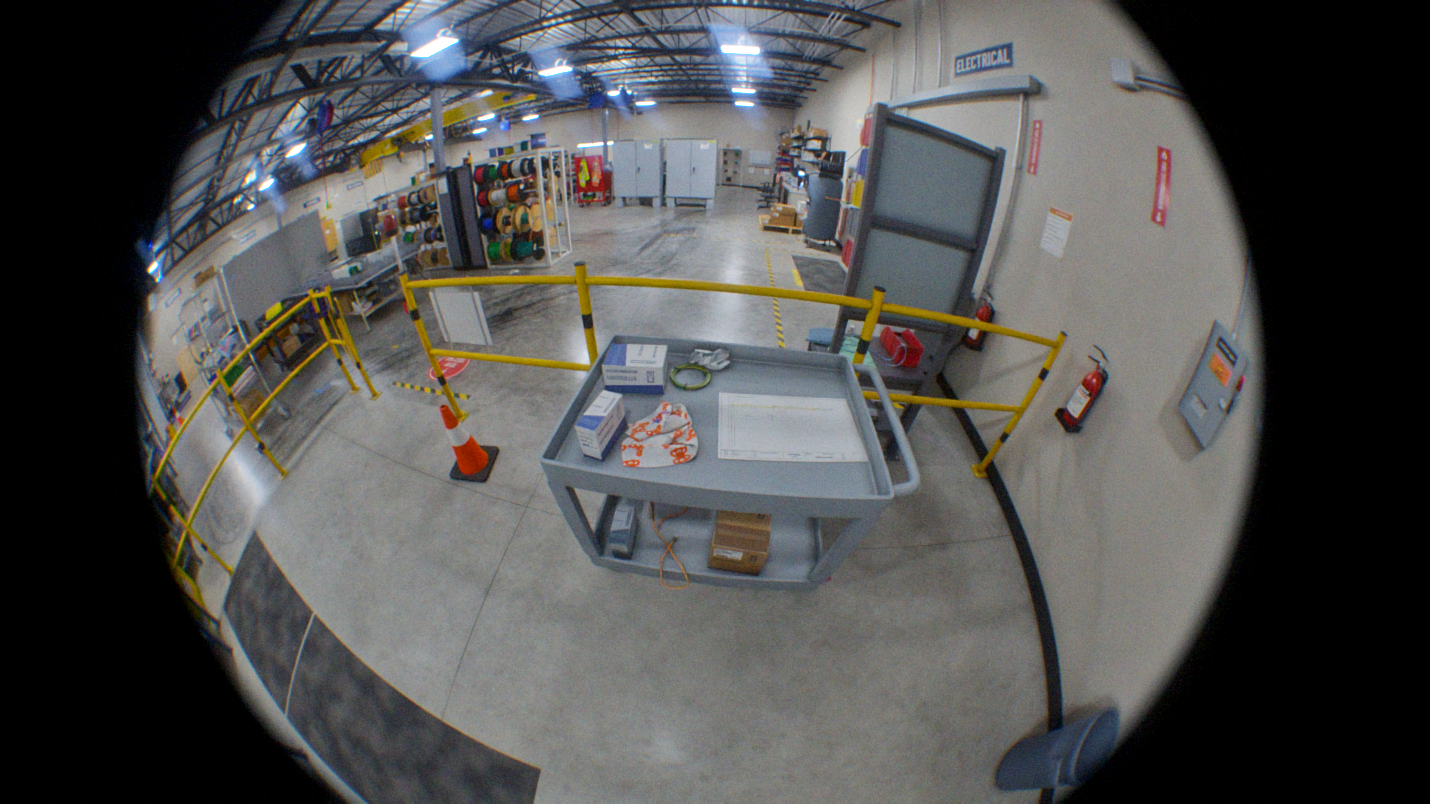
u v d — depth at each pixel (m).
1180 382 0.353
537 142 3.576
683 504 0.813
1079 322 1.018
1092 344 0.928
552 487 0.864
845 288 1.349
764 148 12.248
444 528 1.362
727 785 0.580
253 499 0.934
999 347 1.733
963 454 1.870
